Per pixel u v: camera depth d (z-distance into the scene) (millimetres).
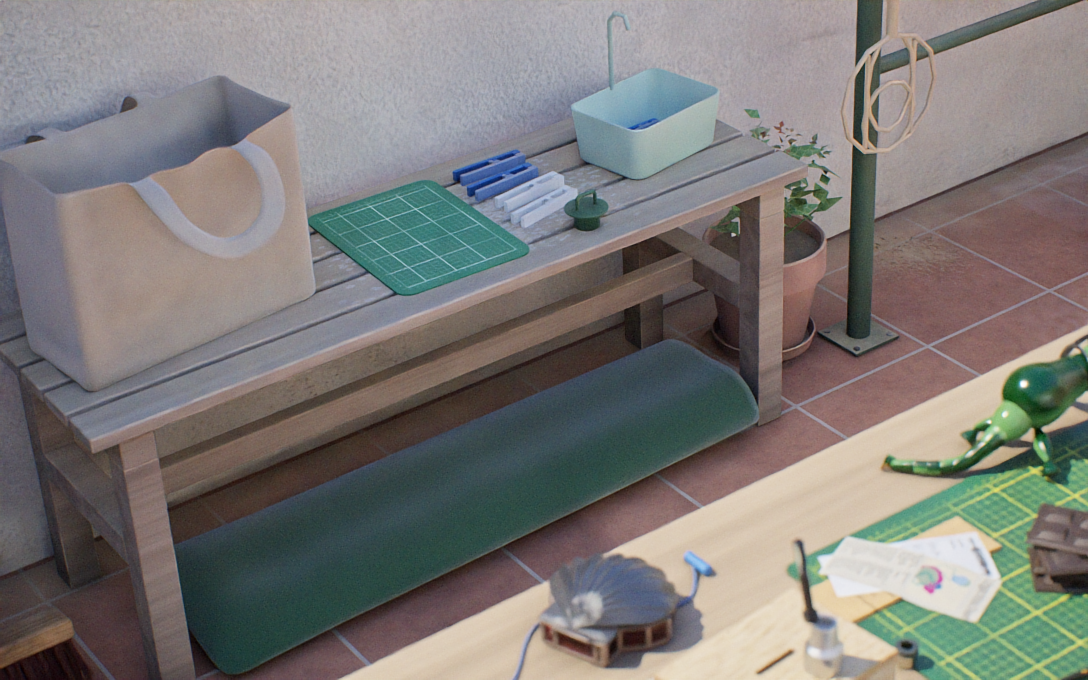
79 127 2903
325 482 3303
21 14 2784
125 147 2808
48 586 3101
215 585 2969
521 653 1742
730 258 3364
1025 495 1903
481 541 3072
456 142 3308
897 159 3952
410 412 3469
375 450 3375
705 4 3504
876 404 3425
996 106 4062
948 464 1930
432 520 3070
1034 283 3744
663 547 1865
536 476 3147
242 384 2715
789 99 3714
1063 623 1744
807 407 3427
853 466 1960
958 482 1925
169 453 3220
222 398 2705
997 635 1734
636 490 3245
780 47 3649
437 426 3428
